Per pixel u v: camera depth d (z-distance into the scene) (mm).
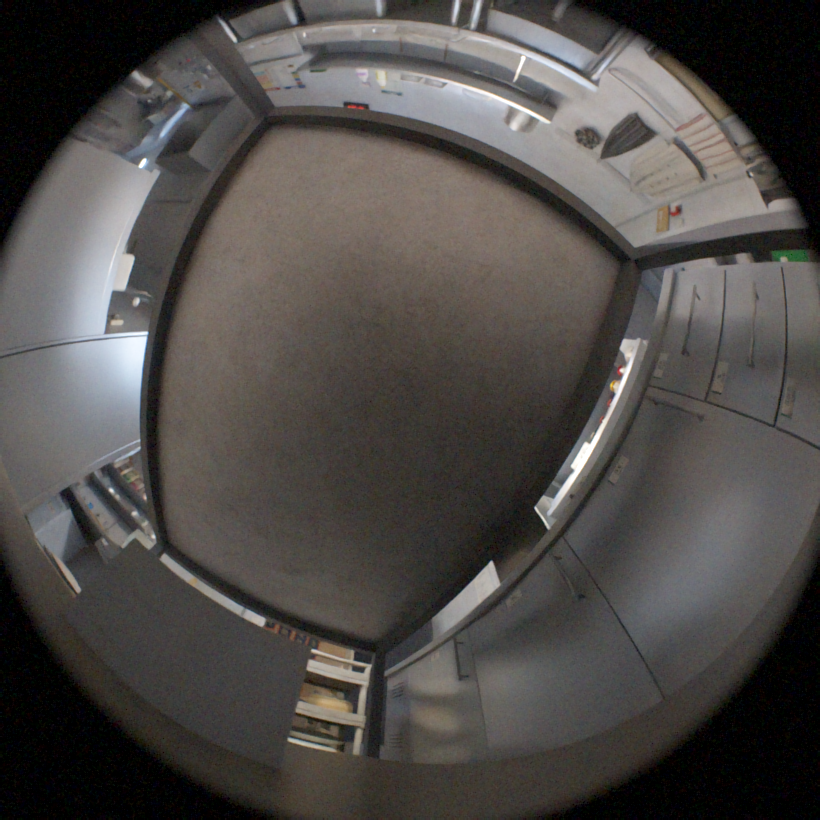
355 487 590
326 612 738
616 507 485
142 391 481
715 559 156
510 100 712
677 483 333
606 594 367
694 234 192
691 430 336
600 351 475
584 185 1363
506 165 363
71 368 356
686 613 149
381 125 342
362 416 547
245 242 445
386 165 407
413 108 1225
